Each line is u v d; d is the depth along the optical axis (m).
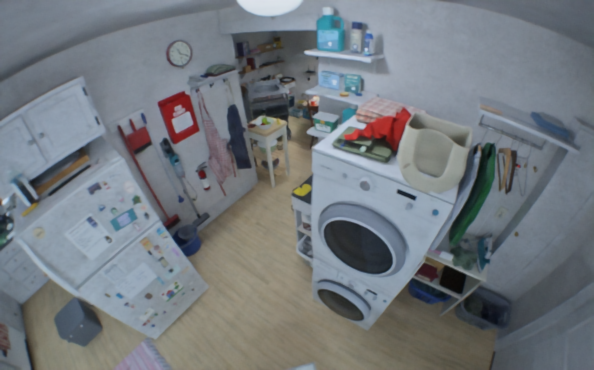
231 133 2.590
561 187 0.879
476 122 1.172
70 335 1.314
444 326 1.732
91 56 1.150
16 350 0.962
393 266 0.973
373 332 1.789
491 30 0.841
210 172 2.621
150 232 1.350
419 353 1.584
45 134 0.775
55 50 0.777
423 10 1.001
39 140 0.764
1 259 1.313
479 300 1.684
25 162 0.715
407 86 1.337
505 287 1.455
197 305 2.014
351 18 1.273
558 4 0.257
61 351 1.352
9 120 0.586
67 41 0.702
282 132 3.026
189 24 1.680
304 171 3.613
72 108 0.866
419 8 1.007
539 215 1.046
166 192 2.200
